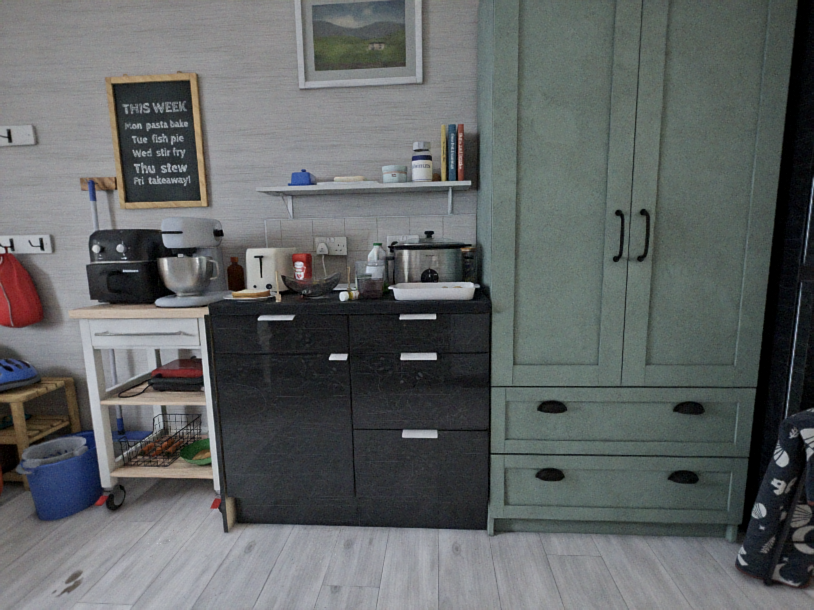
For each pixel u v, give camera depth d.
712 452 1.532
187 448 1.941
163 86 2.038
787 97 1.406
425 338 1.538
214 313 1.568
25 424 2.019
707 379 1.495
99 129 2.099
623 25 1.348
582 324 1.505
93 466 1.913
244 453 1.658
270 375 1.602
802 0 1.345
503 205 1.456
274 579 1.476
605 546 1.599
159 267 1.681
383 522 1.726
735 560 1.518
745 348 1.470
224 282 1.957
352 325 1.550
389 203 2.053
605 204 1.439
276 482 1.667
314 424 1.619
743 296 1.444
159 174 2.102
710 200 1.414
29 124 2.120
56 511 1.815
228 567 1.535
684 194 1.417
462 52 1.929
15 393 2.047
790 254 1.400
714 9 1.330
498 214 1.461
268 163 2.065
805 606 1.326
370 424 1.603
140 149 2.091
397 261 1.800
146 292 1.762
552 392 1.541
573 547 1.598
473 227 2.034
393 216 2.052
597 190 1.434
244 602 1.384
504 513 1.625
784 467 1.241
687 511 1.572
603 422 1.552
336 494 1.656
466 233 2.041
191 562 1.563
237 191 2.096
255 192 2.091
